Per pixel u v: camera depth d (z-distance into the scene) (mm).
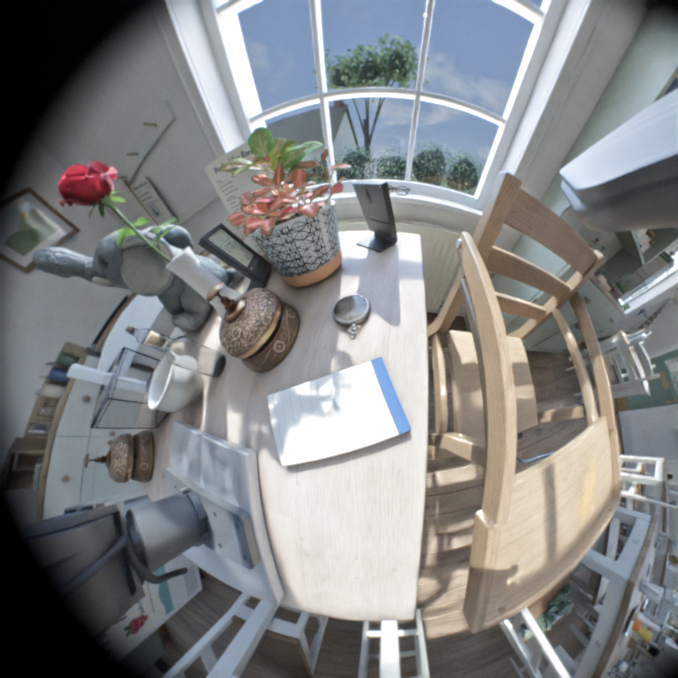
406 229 456
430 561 298
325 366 134
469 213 408
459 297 277
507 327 669
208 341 113
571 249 135
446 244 510
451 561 290
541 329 669
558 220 105
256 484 59
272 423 91
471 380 325
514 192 95
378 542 58
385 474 95
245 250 128
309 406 107
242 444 76
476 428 273
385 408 117
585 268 152
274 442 89
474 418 284
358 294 180
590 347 181
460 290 237
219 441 61
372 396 120
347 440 100
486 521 61
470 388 316
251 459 67
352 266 207
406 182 394
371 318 165
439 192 428
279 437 87
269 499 57
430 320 1100
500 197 107
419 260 232
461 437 214
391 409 116
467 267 176
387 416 114
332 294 176
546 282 216
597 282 259
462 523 453
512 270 211
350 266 207
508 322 629
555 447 686
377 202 159
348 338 150
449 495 560
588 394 158
